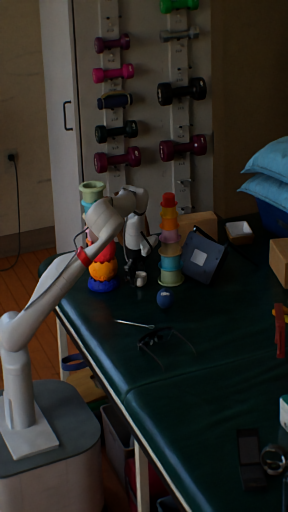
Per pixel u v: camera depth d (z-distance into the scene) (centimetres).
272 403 275.2
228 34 486.7
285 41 500.2
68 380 361.3
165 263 345.2
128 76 394.9
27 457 295.9
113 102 395.3
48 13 412.1
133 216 330.3
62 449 298.8
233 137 505.0
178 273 346.8
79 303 337.9
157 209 425.1
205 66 413.8
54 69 416.6
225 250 343.1
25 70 491.3
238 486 241.9
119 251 376.7
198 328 317.8
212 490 240.9
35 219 517.1
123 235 336.7
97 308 333.8
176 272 346.1
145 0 394.9
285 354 299.3
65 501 300.0
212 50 500.1
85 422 311.6
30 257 512.9
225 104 497.5
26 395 304.9
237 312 326.4
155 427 268.3
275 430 263.2
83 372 364.1
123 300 338.7
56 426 310.3
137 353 304.0
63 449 298.8
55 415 316.1
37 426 308.9
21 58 488.7
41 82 496.4
